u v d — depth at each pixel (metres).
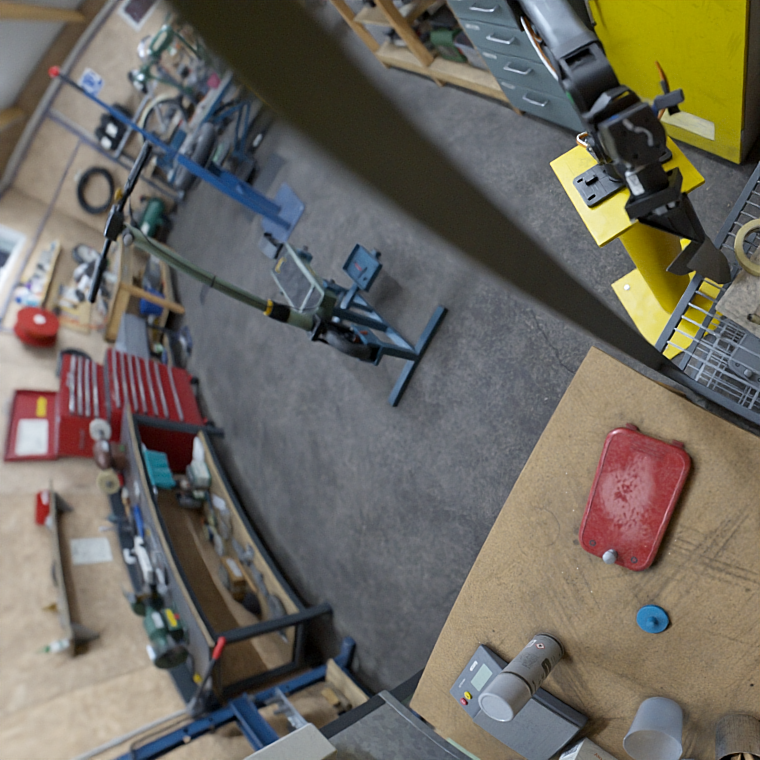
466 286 1.635
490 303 1.605
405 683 0.496
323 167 1.968
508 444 1.415
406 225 1.760
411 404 1.469
